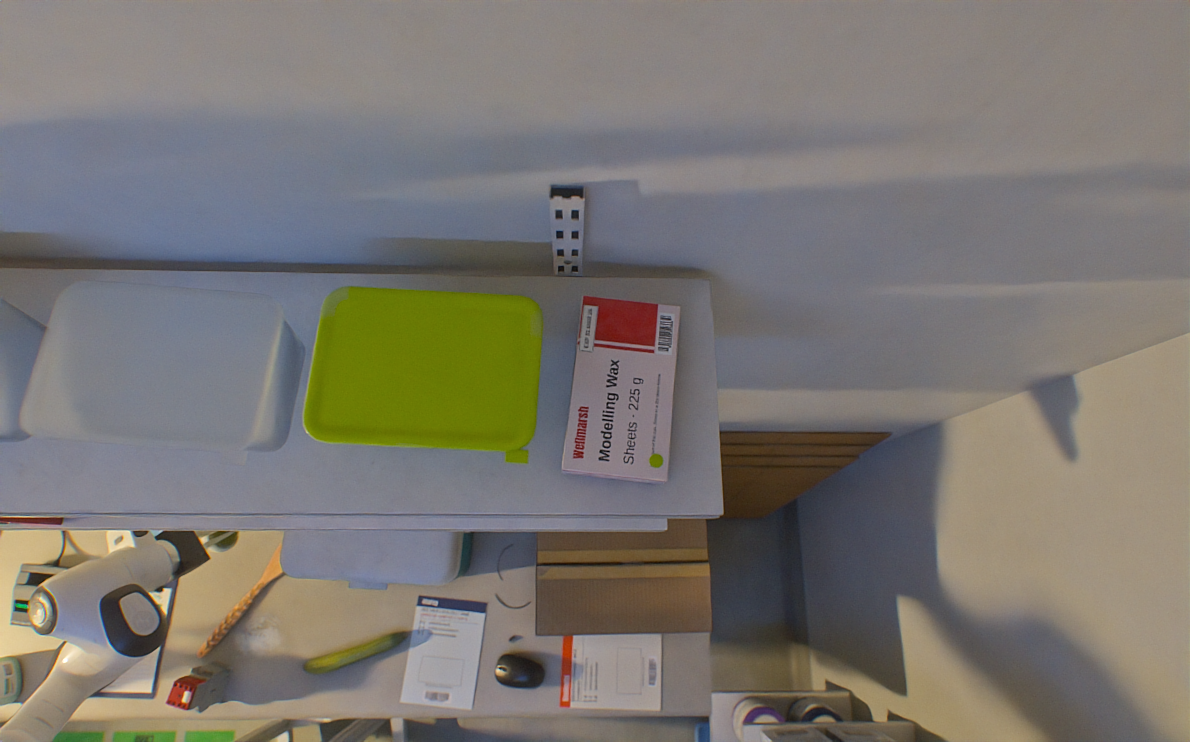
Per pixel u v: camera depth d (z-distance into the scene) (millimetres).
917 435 1390
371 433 466
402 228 531
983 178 460
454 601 1304
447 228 531
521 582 1321
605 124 402
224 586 1298
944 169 449
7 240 552
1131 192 477
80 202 492
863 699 1635
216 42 338
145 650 938
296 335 566
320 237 546
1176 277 623
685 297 589
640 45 340
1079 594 942
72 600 896
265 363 558
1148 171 451
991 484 1143
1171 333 780
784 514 2242
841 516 1780
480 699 1258
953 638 1252
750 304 691
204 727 2012
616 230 534
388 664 1270
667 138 416
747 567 2202
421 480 536
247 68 356
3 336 556
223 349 560
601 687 1270
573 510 533
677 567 1172
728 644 2133
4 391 543
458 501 532
